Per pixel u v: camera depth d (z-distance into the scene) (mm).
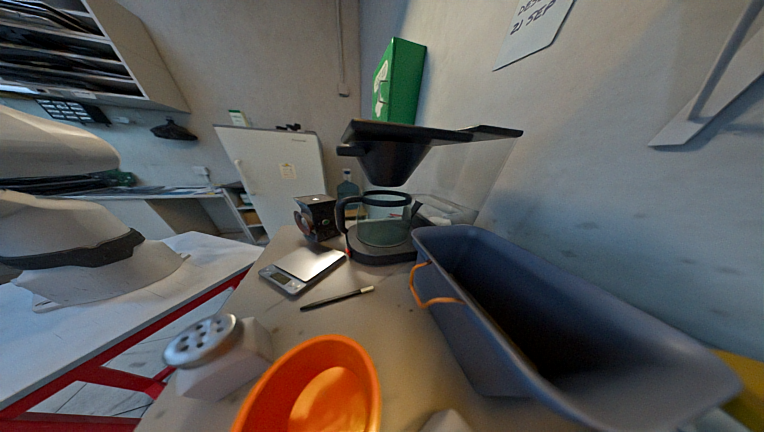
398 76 524
